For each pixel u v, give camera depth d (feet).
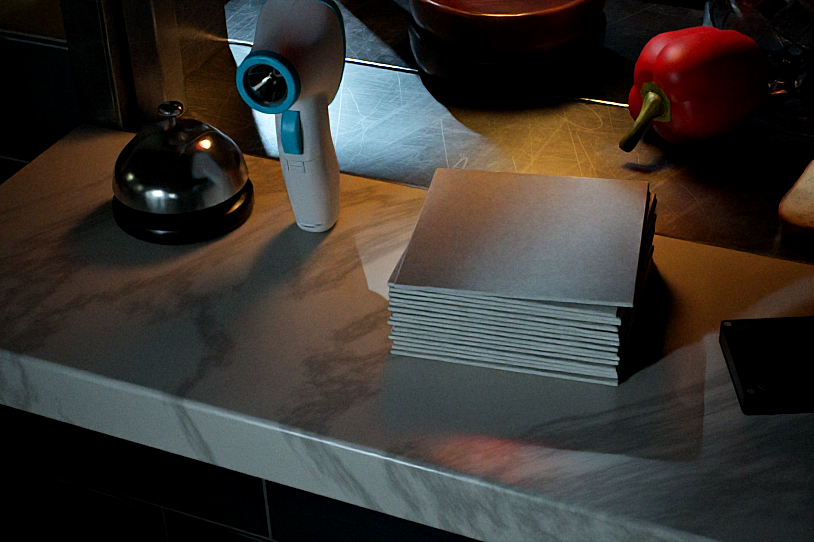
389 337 2.526
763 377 2.349
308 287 2.724
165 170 2.812
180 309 2.681
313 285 2.729
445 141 3.170
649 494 2.226
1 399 2.661
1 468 4.151
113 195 3.032
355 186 3.025
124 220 2.876
